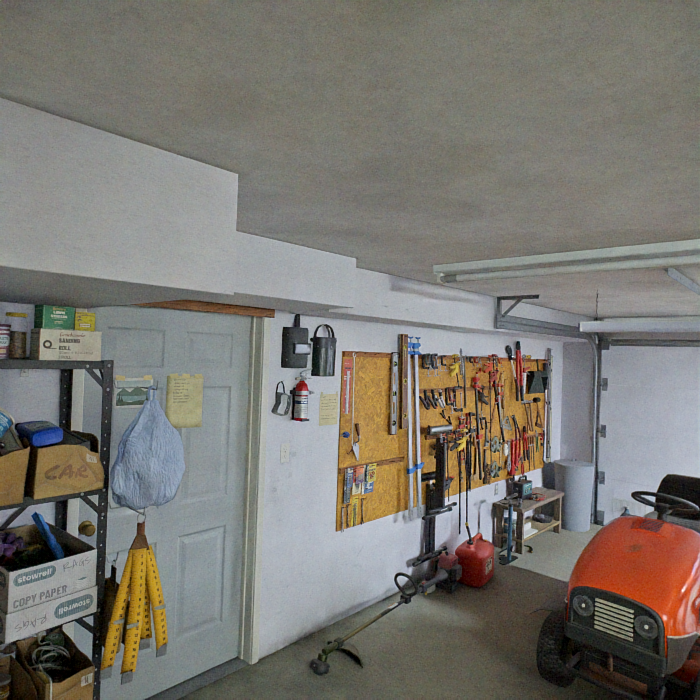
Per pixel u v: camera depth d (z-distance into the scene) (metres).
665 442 5.501
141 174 1.349
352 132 1.238
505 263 2.704
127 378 2.614
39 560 2.004
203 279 1.484
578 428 6.173
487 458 5.023
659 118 1.113
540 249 2.463
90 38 0.896
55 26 0.865
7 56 0.961
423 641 3.375
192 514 2.888
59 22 0.854
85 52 0.939
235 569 3.098
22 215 1.158
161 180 1.389
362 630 3.483
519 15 0.796
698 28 0.812
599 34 0.835
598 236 2.170
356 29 0.845
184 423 2.840
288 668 3.036
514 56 0.904
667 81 0.967
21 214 1.156
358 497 3.706
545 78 0.971
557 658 2.843
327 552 3.510
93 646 1.976
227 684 2.871
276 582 3.200
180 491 2.838
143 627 2.026
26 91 1.093
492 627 3.582
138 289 1.493
